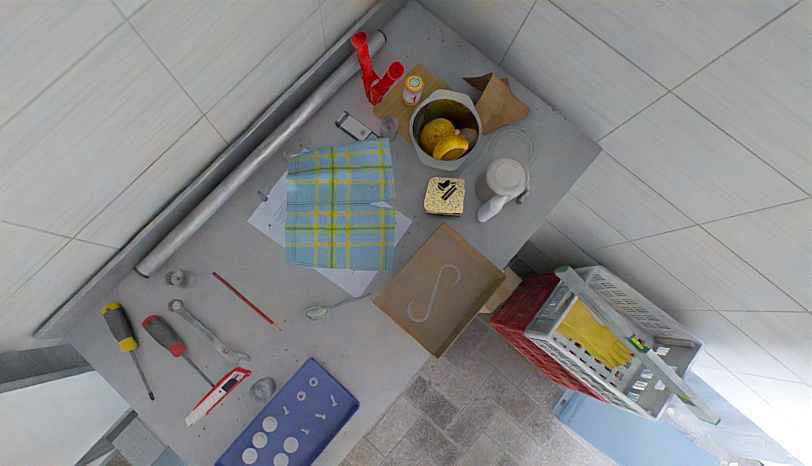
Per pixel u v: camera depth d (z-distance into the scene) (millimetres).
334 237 727
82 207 536
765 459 1358
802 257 683
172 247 698
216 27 499
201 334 691
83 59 395
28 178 440
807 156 553
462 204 696
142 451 984
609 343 1179
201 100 572
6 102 366
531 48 745
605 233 1040
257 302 709
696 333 1103
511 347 1532
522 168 678
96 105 443
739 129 590
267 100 709
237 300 709
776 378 1003
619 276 1158
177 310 694
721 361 1124
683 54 564
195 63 513
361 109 780
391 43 807
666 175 752
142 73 461
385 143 741
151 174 600
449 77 795
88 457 1218
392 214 737
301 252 721
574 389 1345
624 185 853
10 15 321
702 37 531
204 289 712
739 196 677
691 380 1329
